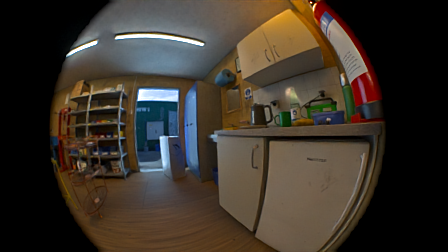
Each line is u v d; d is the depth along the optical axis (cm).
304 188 28.3
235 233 55.9
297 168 33.0
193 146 177.5
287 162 37.6
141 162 250.5
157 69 178.7
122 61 108.9
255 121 80.5
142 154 359.0
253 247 37.5
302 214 25.0
